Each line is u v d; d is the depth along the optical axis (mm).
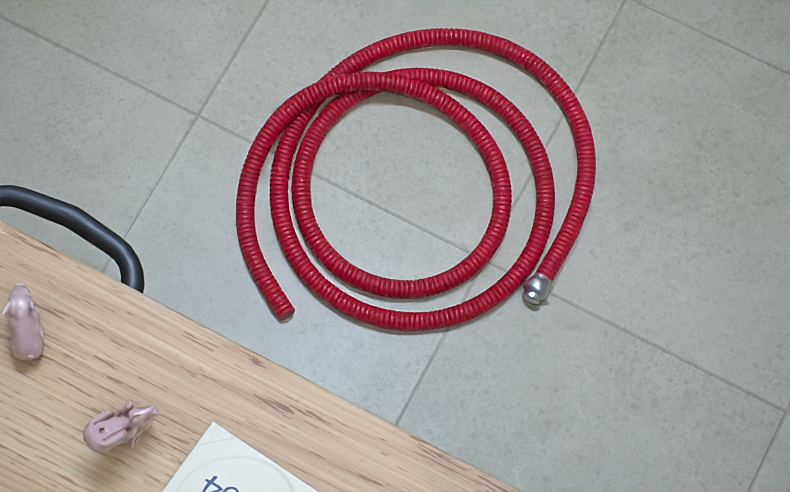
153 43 1853
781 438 1733
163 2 1867
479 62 1851
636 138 1827
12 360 837
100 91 1836
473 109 1835
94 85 1838
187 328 843
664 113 1836
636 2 1874
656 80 1847
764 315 1771
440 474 823
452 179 1811
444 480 823
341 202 1802
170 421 829
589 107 1837
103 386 834
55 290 848
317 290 1757
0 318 844
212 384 835
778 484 1719
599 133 1828
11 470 821
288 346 1755
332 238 1790
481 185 1809
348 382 1745
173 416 830
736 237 1796
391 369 1749
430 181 1810
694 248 1792
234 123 1827
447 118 1831
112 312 845
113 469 822
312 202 1801
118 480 821
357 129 1826
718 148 1825
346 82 1803
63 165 1810
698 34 1864
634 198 1807
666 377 1750
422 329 1750
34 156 1813
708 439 1732
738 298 1776
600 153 1822
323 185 1807
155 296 1769
